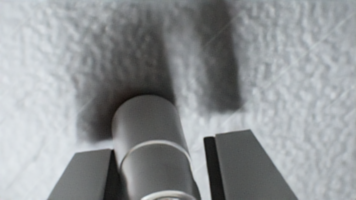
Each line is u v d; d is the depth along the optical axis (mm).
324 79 142
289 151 149
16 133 139
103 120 140
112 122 138
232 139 132
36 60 133
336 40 138
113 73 136
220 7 133
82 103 138
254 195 108
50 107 138
